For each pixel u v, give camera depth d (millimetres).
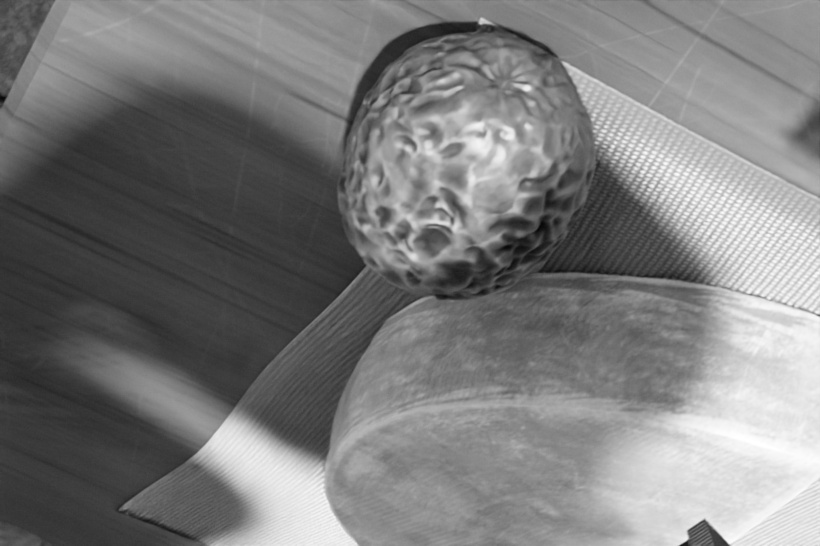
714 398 258
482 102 207
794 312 266
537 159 209
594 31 223
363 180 220
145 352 365
